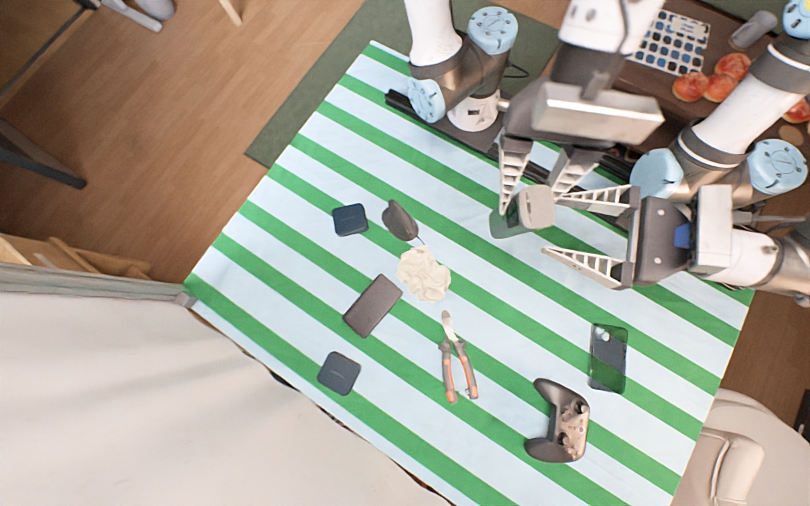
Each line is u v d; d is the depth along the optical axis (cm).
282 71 161.6
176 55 167.7
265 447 38.7
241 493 30.5
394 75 73.5
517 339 58.4
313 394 57.7
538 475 53.0
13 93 167.9
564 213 63.8
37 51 174.5
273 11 171.8
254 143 151.5
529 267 61.5
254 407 45.6
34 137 159.8
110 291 47.1
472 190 65.8
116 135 157.3
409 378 57.7
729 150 36.1
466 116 61.5
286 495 33.9
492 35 45.6
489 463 53.8
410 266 60.1
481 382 57.0
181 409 36.5
